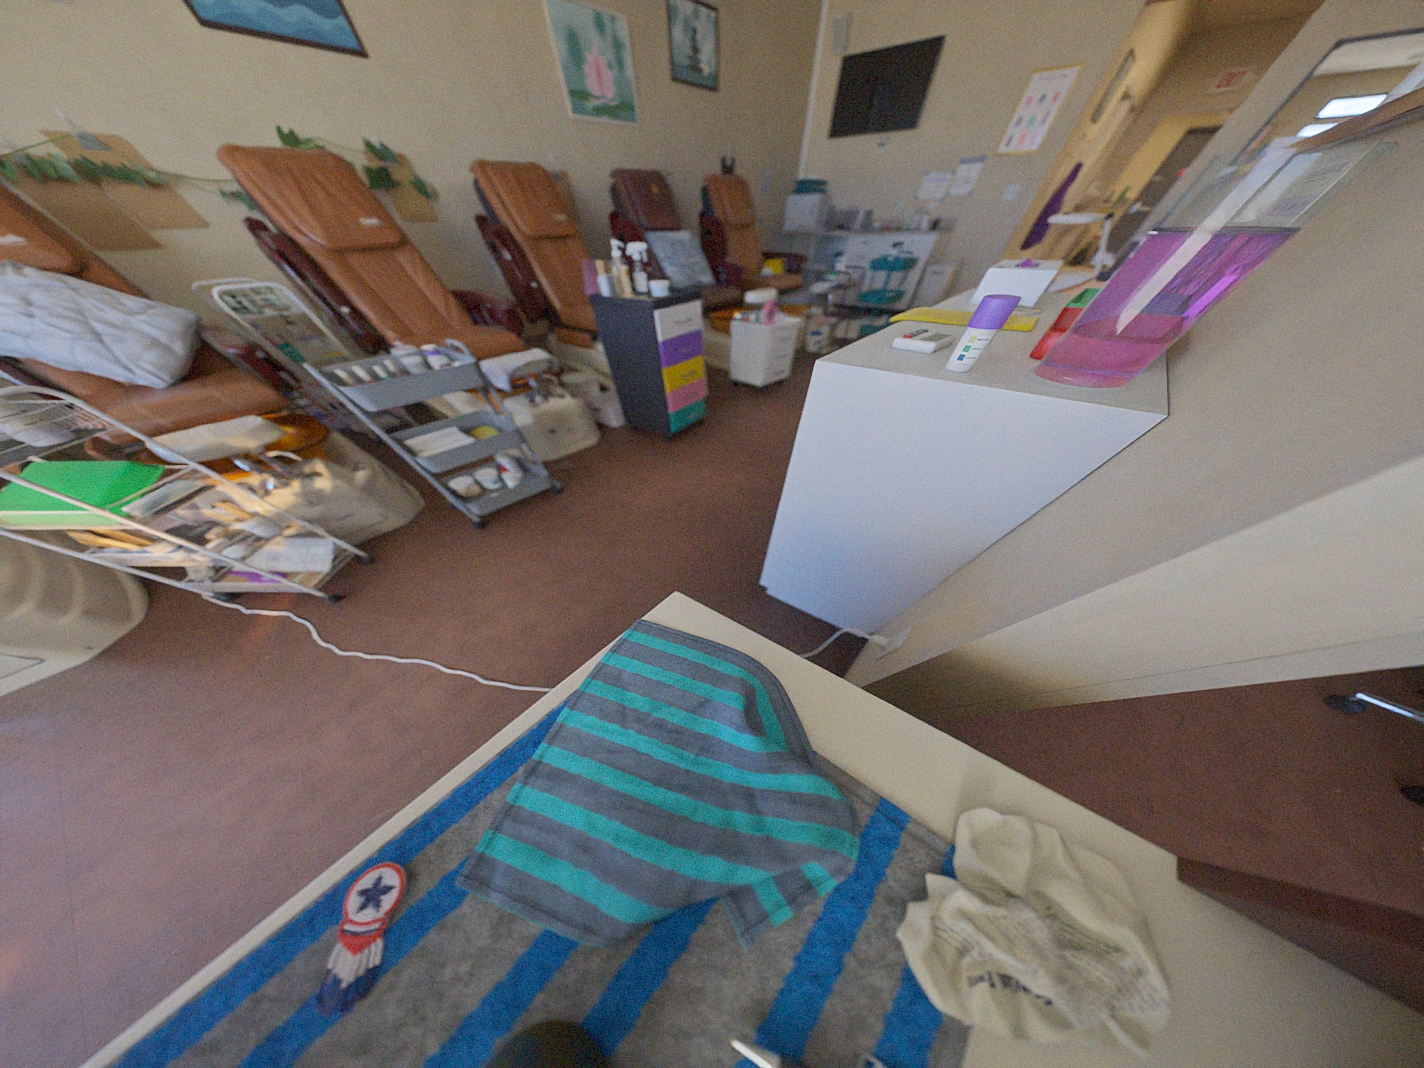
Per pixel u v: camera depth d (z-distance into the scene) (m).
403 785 0.830
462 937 0.196
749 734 0.247
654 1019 0.174
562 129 2.399
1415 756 0.832
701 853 0.207
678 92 2.759
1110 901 0.198
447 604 1.218
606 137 2.598
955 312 0.670
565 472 1.835
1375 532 0.156
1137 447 0.359
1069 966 0.173
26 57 1.260
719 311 2.910
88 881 0.718
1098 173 5.101
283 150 1.448
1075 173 3.652
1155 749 0.853
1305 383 0.216
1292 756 0.837
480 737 0.903
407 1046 0.170
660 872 0.201
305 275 1.576
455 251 2.370
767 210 4.078
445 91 1.958
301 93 1.664
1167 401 0.370
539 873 0.213
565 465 1.886
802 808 0.224
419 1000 0.180
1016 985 0.182
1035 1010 0.175
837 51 3.260
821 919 0.198
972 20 2.854
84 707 0.980
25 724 0.949
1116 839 0.223
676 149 2.991
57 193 1.416
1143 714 0.912
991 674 0.400
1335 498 0.153
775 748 0.248
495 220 2.059
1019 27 2.773
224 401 1.293
